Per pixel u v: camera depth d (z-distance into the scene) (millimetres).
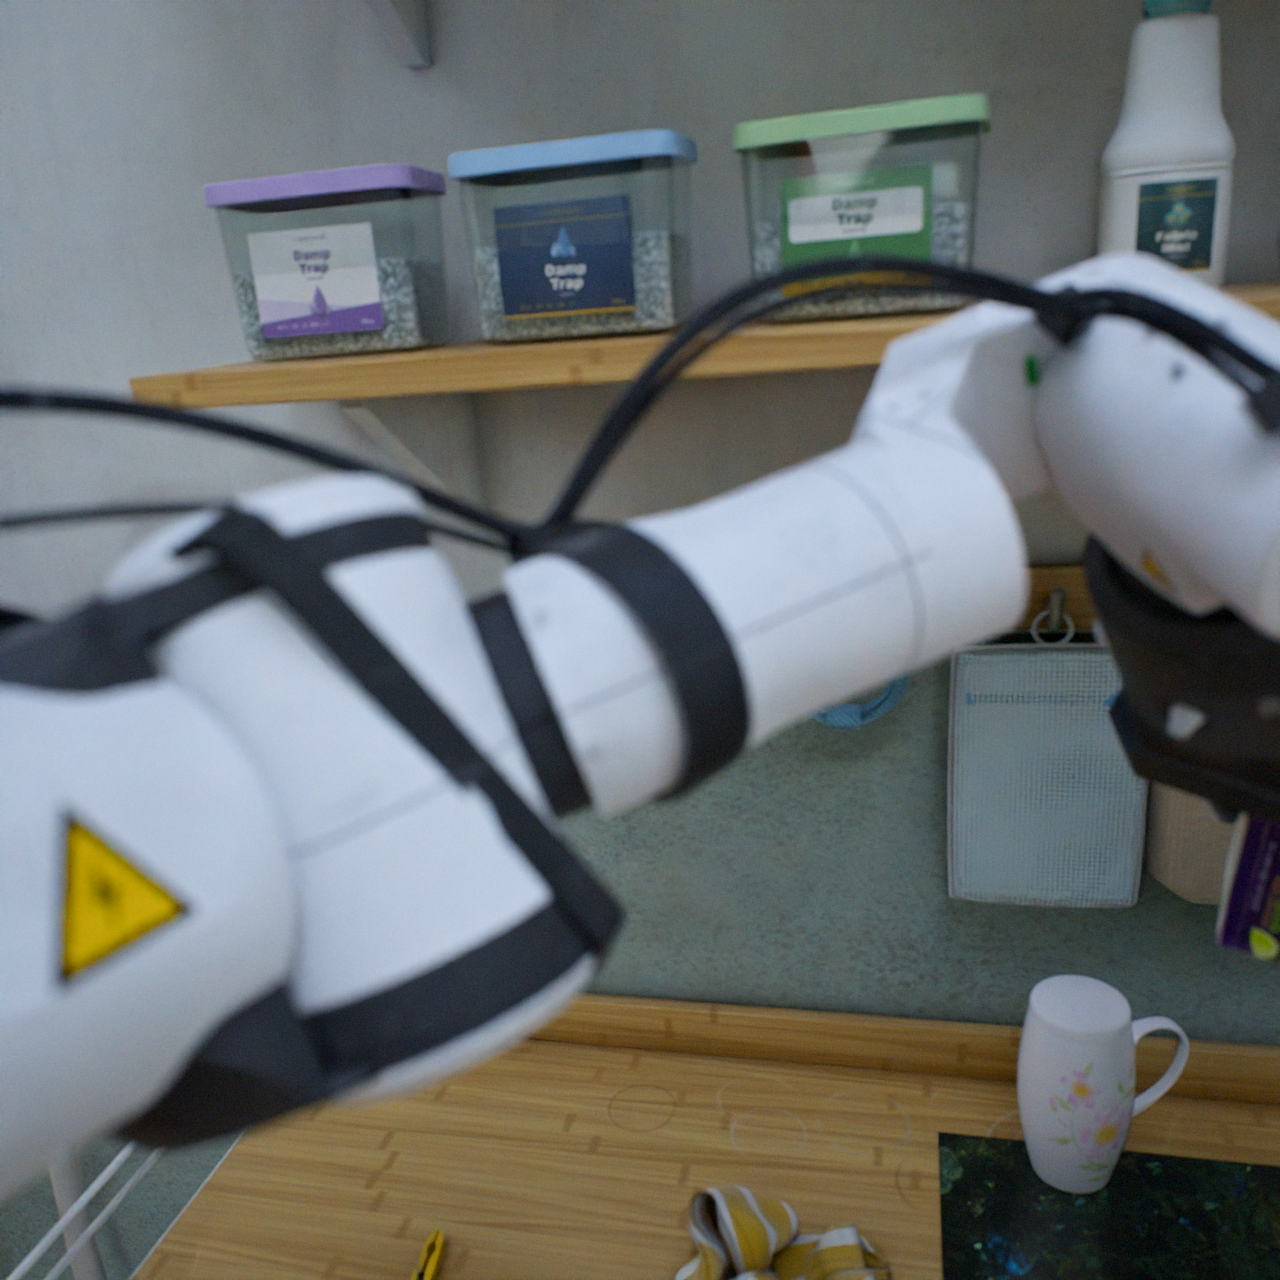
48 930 178
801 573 277
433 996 230
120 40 793
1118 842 771
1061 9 658
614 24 716
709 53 709
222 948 208
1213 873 749
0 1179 176
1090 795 759
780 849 887
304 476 874
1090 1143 748
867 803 856
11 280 877
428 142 768
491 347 652
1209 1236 734
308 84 773
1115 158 583
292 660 230
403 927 230
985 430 342
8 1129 171
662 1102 898
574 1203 805
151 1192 1202
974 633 298
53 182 841
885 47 685
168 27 782
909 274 301
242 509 229
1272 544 266
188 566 230
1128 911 836
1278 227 669
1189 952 836
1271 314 500
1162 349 302
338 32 757
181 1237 804
